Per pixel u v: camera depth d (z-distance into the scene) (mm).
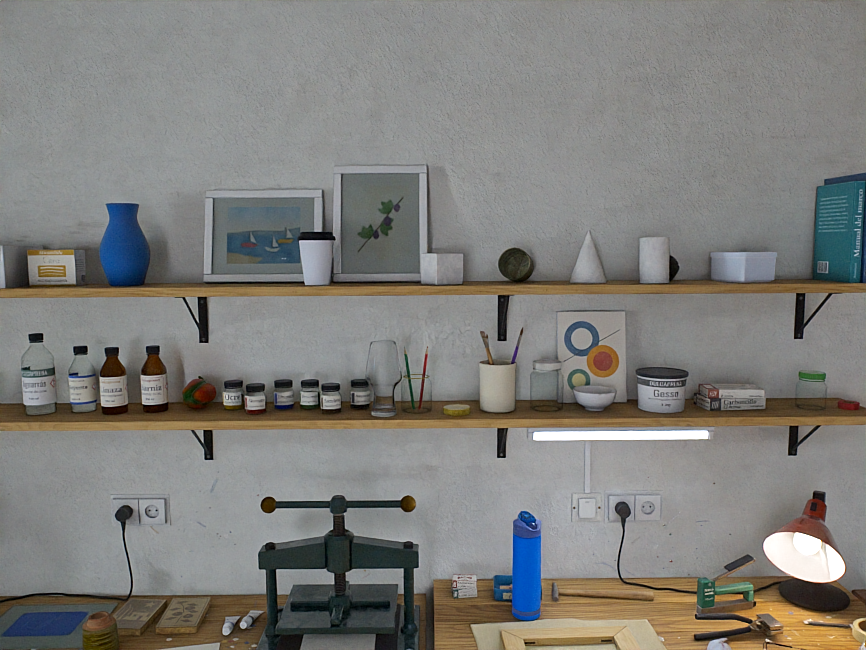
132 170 1909
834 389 1985
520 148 1908
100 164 1907
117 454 1995
